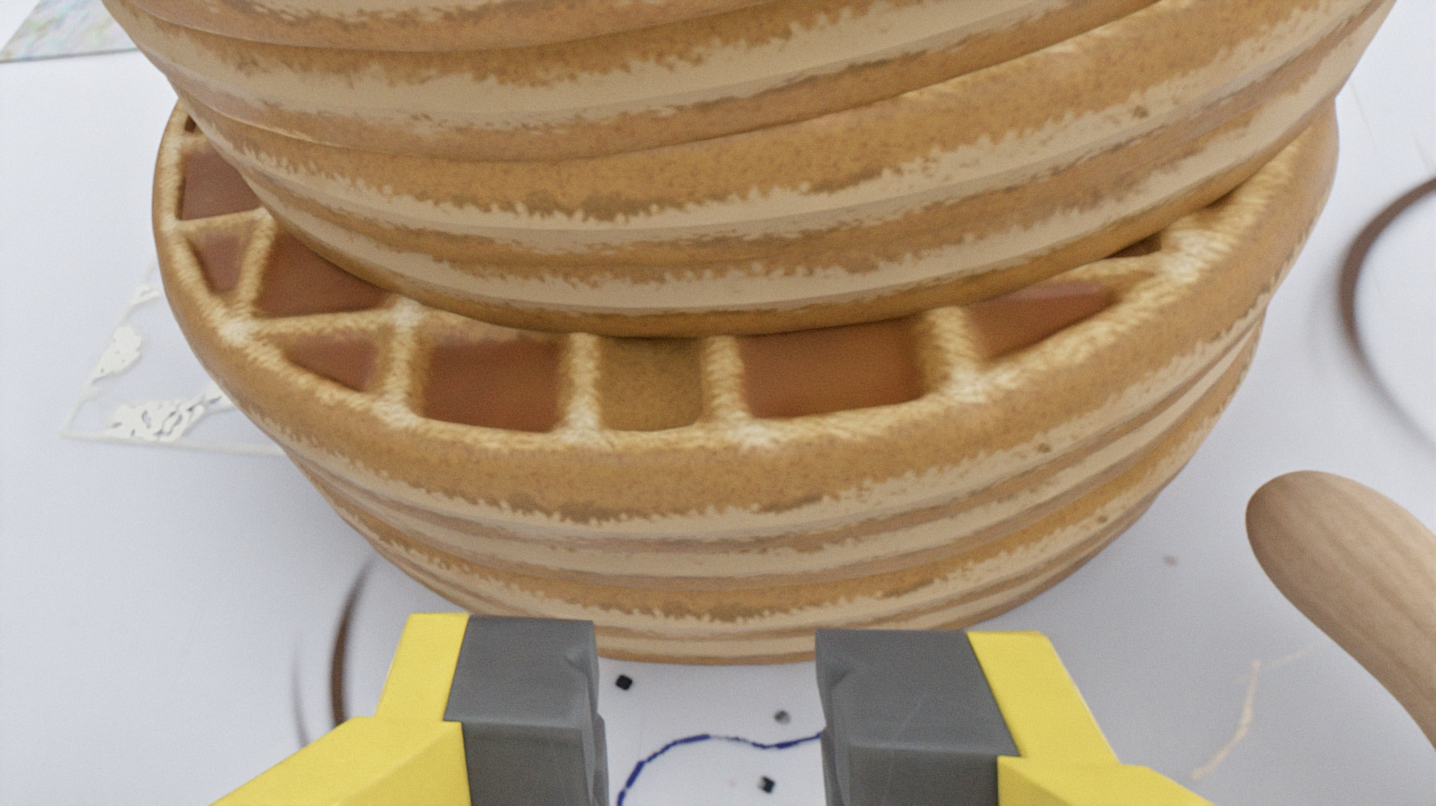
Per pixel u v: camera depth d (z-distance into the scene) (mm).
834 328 148
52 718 231
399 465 158
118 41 422
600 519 147
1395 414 191
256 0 124
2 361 316
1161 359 135
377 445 159
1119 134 120
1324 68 137
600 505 146
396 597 226
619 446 144
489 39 114
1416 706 144
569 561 167
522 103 124
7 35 459
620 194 131
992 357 138
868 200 123
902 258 137
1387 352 198
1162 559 186
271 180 166
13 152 393
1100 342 134
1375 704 164
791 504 139
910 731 77
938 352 140
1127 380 135
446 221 143
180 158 222
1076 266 141
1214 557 184
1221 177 138
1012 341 139
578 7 108
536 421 153
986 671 81
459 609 219
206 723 219
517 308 159
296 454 180
